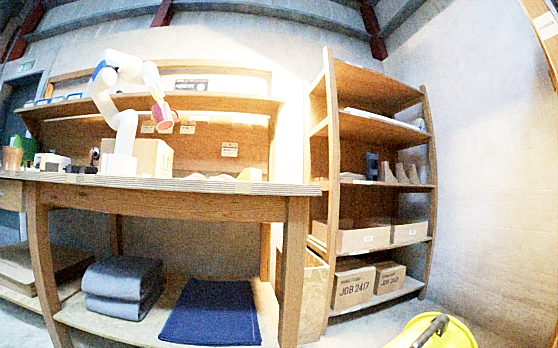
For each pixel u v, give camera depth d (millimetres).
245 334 626
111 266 661
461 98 874
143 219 1188
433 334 354
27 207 391
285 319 575
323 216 1420
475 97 761
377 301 967
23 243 667
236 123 1306
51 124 977
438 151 1129
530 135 441
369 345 737
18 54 934
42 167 597
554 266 283
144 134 1174
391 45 1682
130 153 635
